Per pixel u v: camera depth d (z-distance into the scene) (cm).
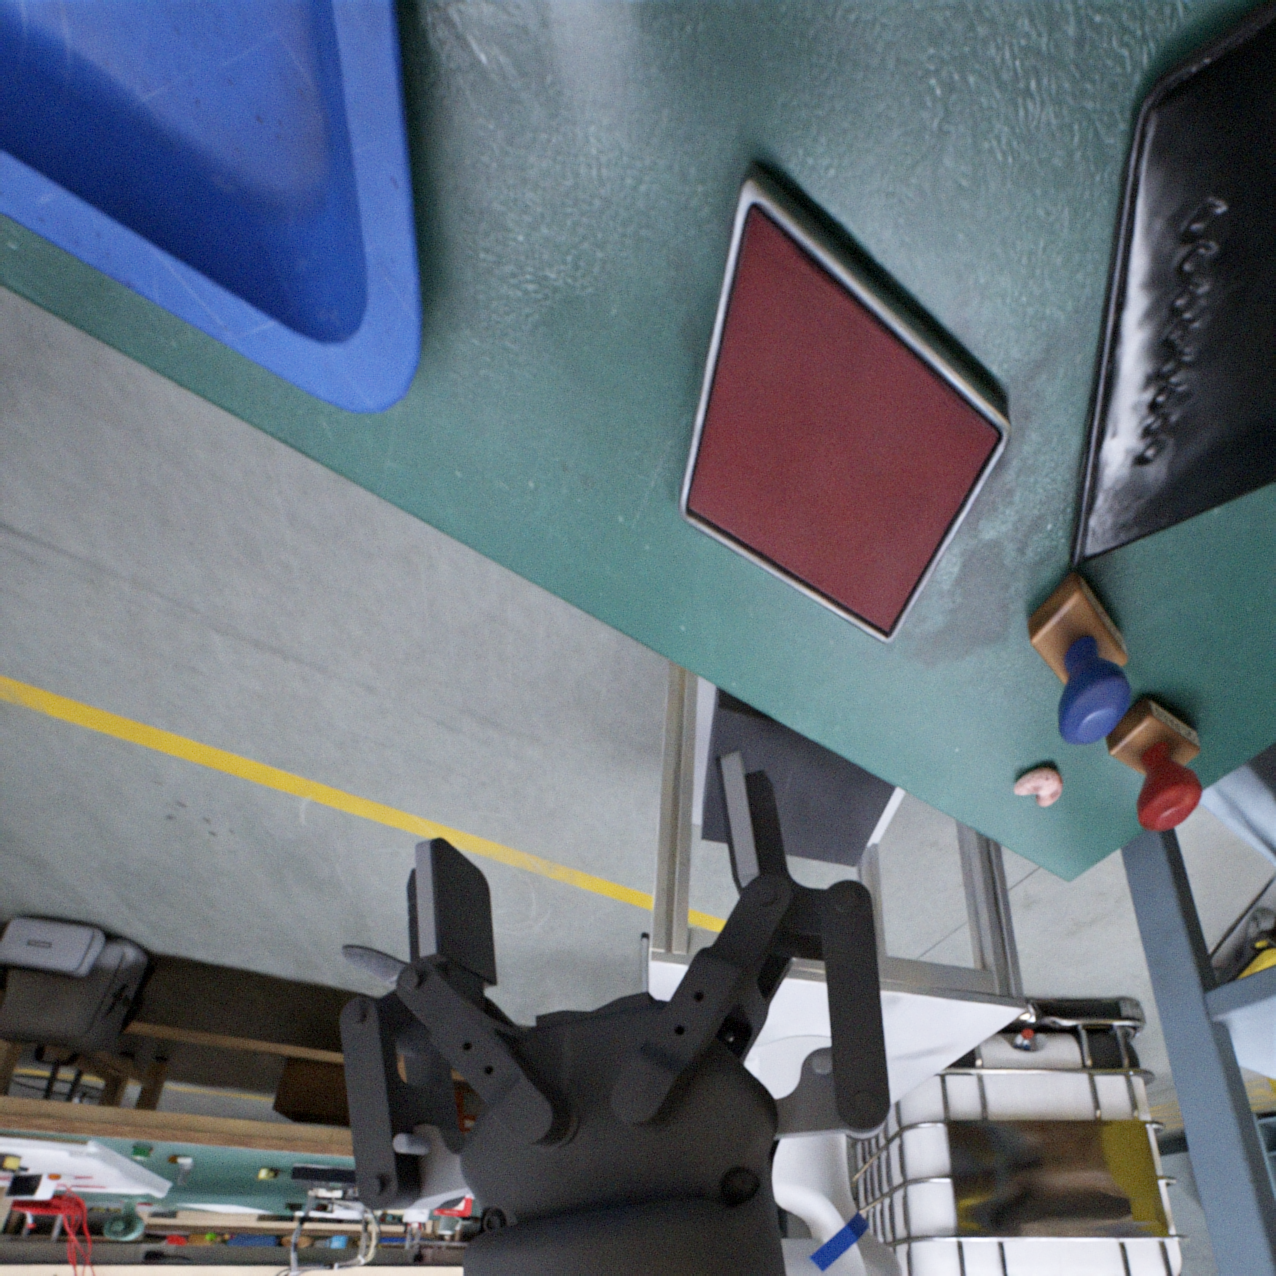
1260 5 12.9
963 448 19.4
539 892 146.0
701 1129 11.8
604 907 152.1
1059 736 31.0
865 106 14.3
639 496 21.4
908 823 124.3
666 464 20.5
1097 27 13.4
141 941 166.4
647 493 21.3
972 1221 176.6
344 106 13.0
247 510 73.2
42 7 13.0
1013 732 30.7
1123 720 29.5
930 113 14.3
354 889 144.6
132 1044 239.2
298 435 19.8
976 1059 194.8
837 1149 69.8
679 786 62.3
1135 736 29.2
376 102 12.9
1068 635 24.5
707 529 21.4
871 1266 65.7
